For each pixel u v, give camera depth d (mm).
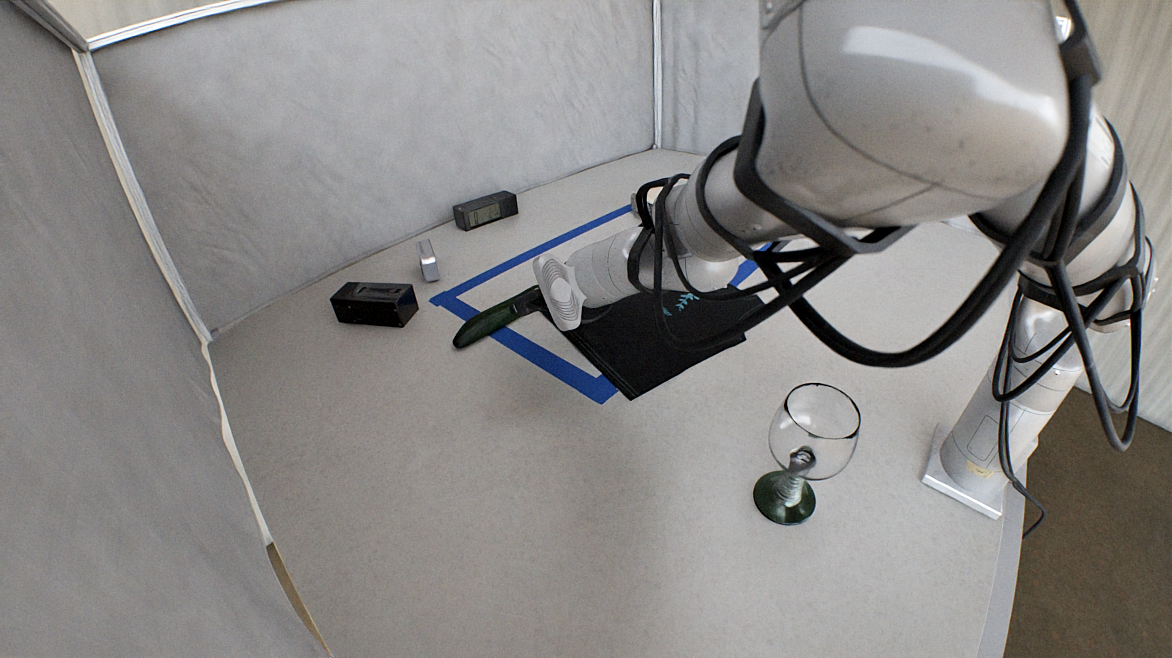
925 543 389
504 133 1194
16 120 191
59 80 311
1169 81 729
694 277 391
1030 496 384
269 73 697
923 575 361
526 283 877
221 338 806
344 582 408
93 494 148
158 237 641
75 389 179
